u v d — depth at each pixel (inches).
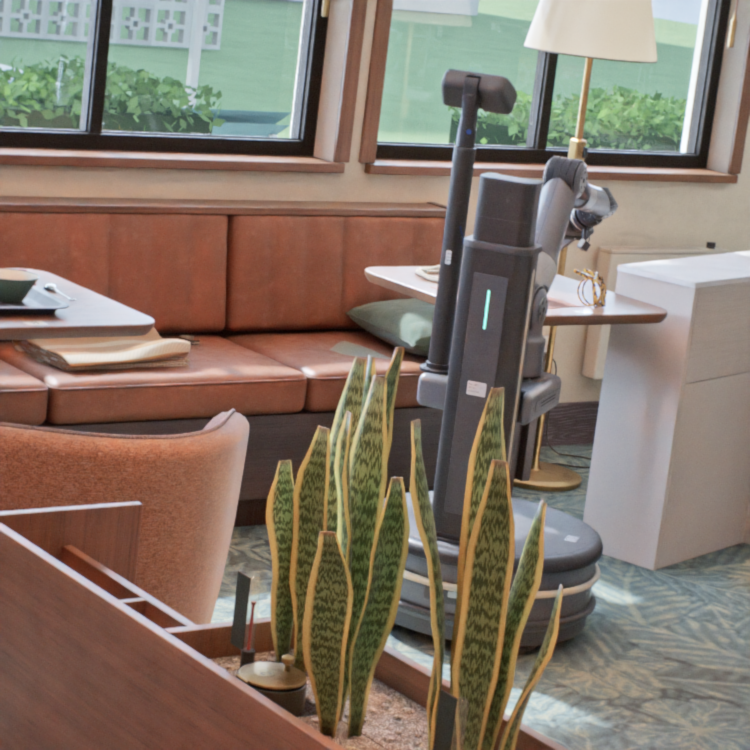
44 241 234.11
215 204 248.34
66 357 222.53
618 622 221.09
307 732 108.68
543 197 215.17
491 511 105.80
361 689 113.50
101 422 223.23
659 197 292.60
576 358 290.86
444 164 271.24
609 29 255.12
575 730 190.38
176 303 244.41
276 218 251.54
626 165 293.20
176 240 243.59
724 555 249.36
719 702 201.51
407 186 268.09
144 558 154.57
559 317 220.90
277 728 110.74
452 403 204.20
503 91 204.36
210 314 247.29
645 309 230.05
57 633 129.57
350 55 258.05
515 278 200.18
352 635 114.94
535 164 282.73
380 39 259.97
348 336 256.87
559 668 205.56
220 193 252.88
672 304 235.75
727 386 244.25
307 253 254.41
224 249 247.82
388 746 112.85
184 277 244.71
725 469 248.23
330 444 124.62
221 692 114.96
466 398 203.51
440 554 204.19
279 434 236.44
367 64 260.42
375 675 122.55
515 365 202.26
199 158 249.60
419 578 205.42
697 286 233.92
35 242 233.73
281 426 236.34
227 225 248.30
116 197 245.15
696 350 236.97
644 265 241.17
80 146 245.51
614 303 231.46
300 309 254.32
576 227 230.89
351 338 256.15
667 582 236.53
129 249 240.12
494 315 201.28
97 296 202.89
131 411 224.17
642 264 241.71
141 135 249.69
